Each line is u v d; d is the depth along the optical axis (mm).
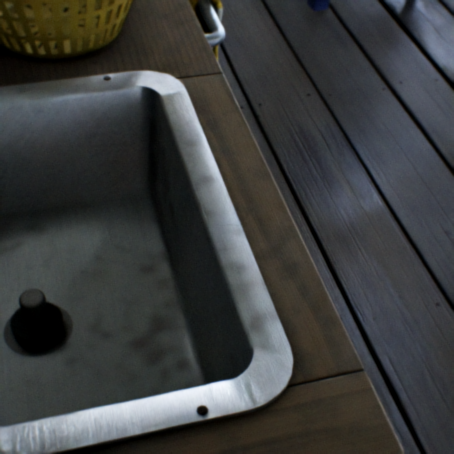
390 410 1404
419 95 2128
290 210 1776
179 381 660
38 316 676
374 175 1874
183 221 692
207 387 510
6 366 664
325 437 491
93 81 759
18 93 740
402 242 1714
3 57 792
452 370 1470
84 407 638
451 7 2494
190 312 699
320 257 1673
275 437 490
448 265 1668
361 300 1588
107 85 755
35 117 745
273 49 2273
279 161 1905
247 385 512
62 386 652
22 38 762
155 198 808
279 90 2122
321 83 2151
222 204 638
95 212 805
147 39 827
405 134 1997
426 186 1852
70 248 767
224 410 498
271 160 1903
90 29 766
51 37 758
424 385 1443
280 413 503
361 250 1691
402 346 1507
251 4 2461
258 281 578
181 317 709
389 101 2100
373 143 1965
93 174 802
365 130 2003
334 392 516
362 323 1545
